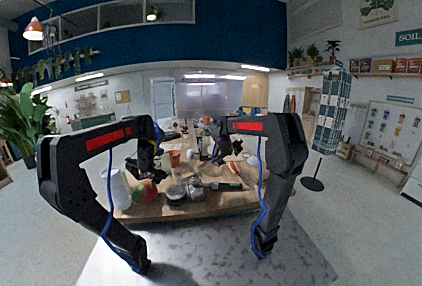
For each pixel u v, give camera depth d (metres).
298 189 1.655
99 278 0.248
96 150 0.188
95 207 0.179
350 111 2.277
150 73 4.421
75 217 0.137
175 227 0.478
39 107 1.626
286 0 2.993
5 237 0.515
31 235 0.682
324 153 1.402
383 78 1.416
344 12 1.635
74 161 0.135
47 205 1.103
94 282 0.232
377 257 0.582
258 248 0.323
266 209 0.282
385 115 1.491
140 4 2.819
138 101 4.724
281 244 0.391
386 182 1.468
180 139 1.327
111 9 2.642
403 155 1.254
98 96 4.206
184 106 5.353
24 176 1.572
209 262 0.351
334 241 0.864
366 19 1.271
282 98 4.832
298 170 0.252
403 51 0.918
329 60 2.523
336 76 1.070
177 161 0.781
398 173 1.263
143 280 0.277
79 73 2.666
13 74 1.788
